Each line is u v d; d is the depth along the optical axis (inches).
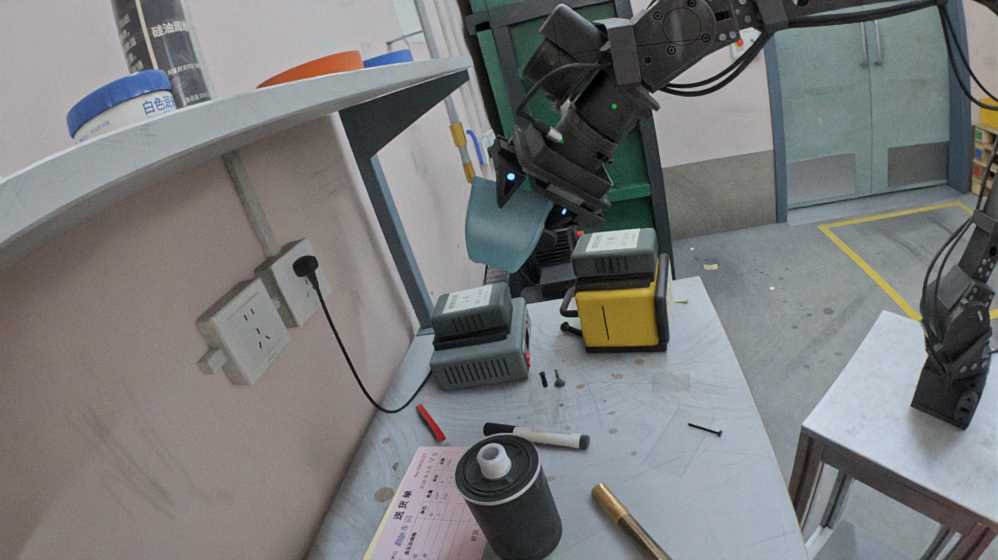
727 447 17.92
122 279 12.80
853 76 88.44
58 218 4.31
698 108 94.38
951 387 15.88
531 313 32.42
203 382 15.71
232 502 15.55
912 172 95.75
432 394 27.00
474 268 52.69
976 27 67.29
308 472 20.55
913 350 21.38
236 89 19.50
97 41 11.48
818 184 102.93
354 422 25.34
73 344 10.47
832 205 103.16
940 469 14.59
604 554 15.29
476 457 15.49
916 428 17.13
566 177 16.17
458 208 50.64
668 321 23.68
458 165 53.13
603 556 15.23
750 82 89.54
